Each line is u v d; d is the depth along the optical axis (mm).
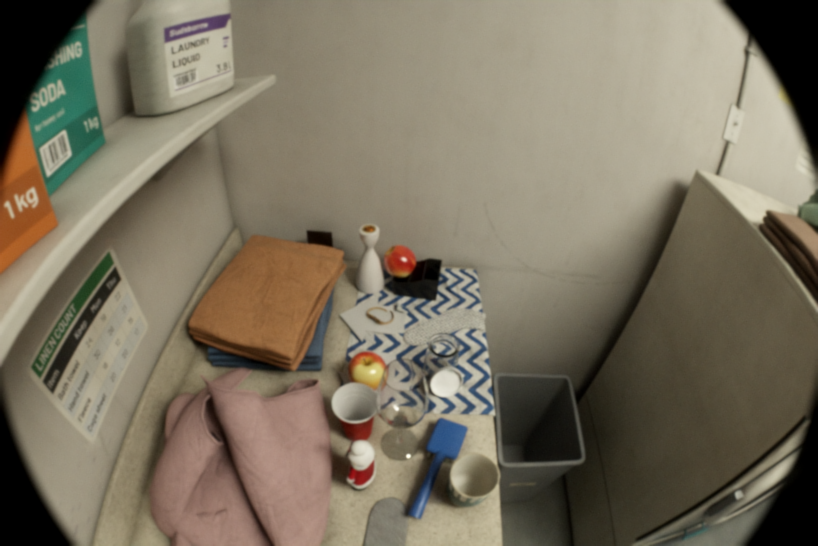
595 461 1210
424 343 868
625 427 1054
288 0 624
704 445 649
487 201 953
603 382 1262
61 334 378
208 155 817
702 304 748
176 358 713
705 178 721
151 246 630
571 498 1334
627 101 734
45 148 225
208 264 889
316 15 654
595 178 883
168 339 708
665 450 809
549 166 876
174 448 492
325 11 648
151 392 607
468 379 801
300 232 1036
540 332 1264
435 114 810
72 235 197
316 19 660
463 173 906
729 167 789
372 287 972
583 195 919
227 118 810
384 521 562
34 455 275
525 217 977
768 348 492
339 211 989
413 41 697
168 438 525
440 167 899
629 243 1006
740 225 599
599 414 1253
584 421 1369
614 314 1198
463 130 833
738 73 593
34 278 158
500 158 873
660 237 981
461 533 550
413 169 905
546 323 1234
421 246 1054
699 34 562
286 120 822
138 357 593
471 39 687
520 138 835
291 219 1008
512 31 665
